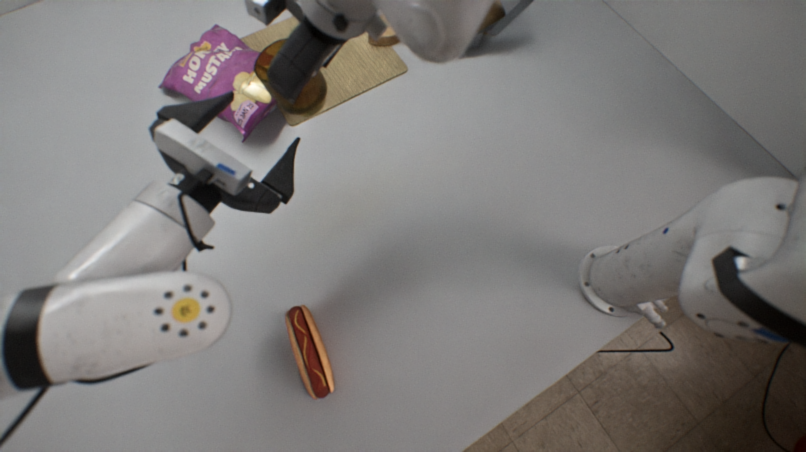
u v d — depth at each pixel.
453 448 0.536
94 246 0.323
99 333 0.266
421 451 0.534
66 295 0.269
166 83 0.714
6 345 0.251
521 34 0.823
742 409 1.269
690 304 0.356
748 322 0.315
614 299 0.579
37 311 0.261
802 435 1.244
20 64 0.768
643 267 0.484
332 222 0.656
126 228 0.334
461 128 0.732
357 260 0.633
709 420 1.255
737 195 0.366
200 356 0.574
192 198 0.377
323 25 0.330
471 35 0.268
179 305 0.295
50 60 0.774
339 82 0.761
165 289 0.295
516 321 0.601
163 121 0.397
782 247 0.278
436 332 0.593
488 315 0.604
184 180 0.380
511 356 0.582
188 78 0.694
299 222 0.655
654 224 0.666
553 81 0.777
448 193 0.681
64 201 0.662
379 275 0.624
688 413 1.261
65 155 0.695
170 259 0.356
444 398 0.559
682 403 1.272
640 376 1.300
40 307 0.262
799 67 0.623
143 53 0.785
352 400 0.556
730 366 1.317
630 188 0.691
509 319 0.602
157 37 0.801
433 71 0.781
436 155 0.709
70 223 0.647
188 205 0.364
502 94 0.763
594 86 0.775
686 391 1.286
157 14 0.825
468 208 0.671
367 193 0.678
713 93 0.758
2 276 0.612
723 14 0.677
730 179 0.702
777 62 0.645
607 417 1.252
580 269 0.625
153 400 0.551
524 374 0.573
